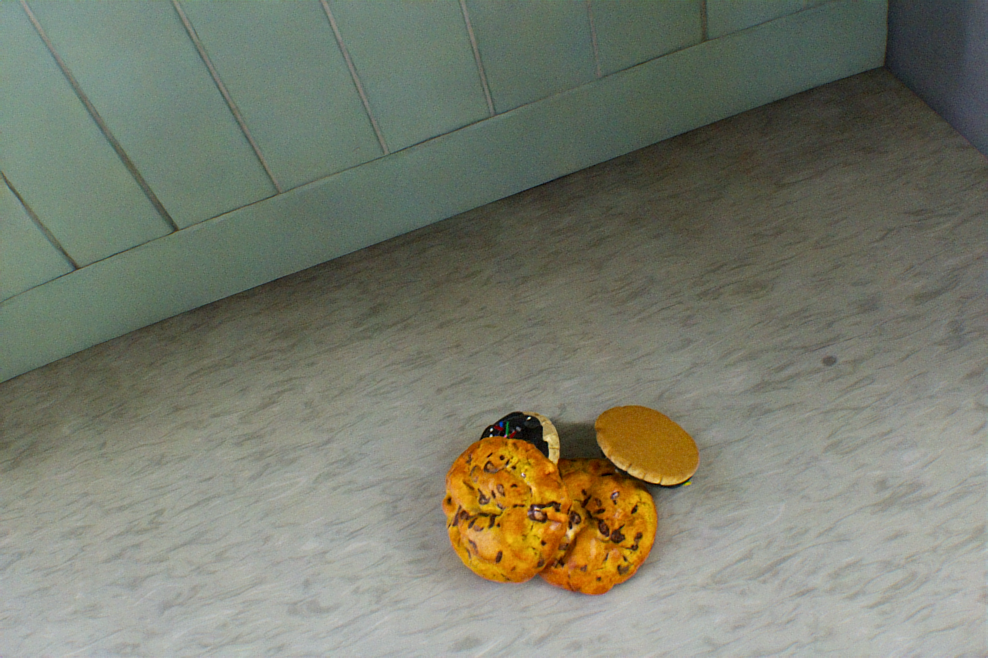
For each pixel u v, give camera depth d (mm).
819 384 518
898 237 582
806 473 480
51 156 581
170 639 510
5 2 486
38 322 689
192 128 598
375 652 473
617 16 619
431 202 705
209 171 629
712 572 455
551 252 664
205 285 709
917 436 476
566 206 697
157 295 703
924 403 489
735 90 698
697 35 650
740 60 676
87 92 553
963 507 437
